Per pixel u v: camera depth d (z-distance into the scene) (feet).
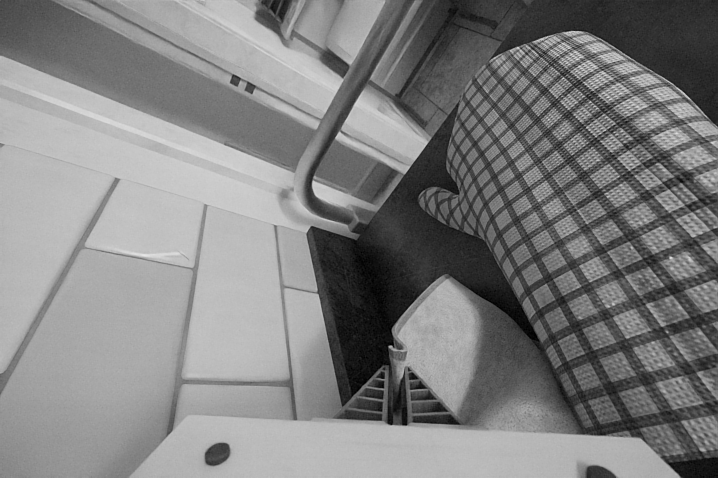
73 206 0.844
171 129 1.324
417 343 0.607
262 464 0.259
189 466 0.259
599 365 0.484
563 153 0.627
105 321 0.682
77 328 0.644
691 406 0.398
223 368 0.743
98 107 1.157
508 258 0.670
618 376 0.462
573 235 0.567
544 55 0.721
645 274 0.471
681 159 0.484
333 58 5.711
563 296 0.551
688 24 0.638
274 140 5.764
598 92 0.604
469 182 0.827
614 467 0.248
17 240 0.706
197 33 3.452
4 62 1.086
